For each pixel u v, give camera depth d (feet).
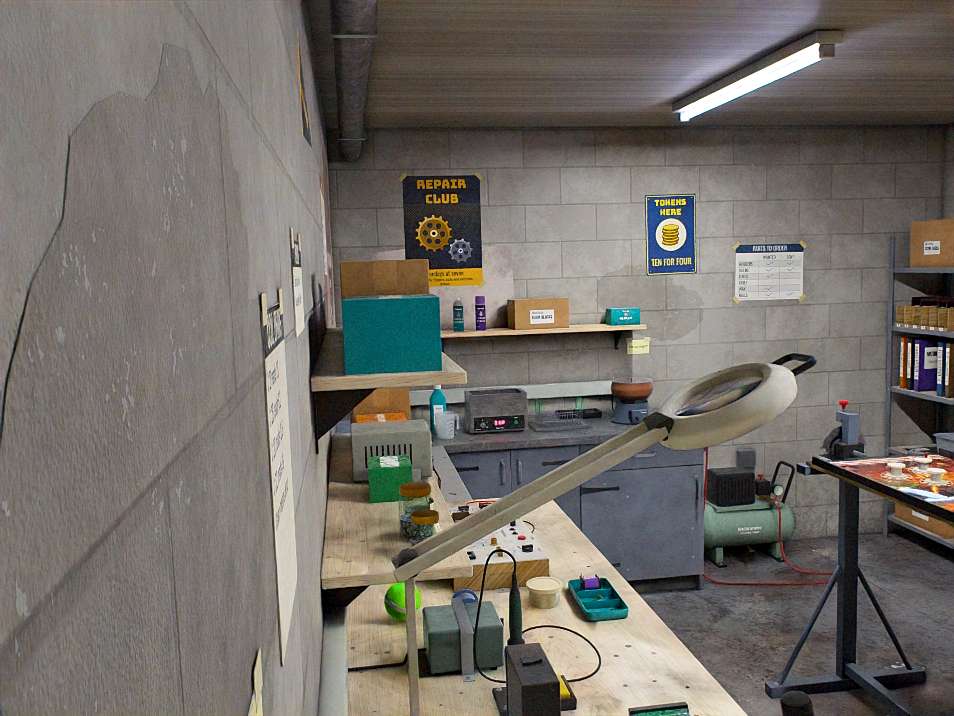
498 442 13.101
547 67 10.372
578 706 4.943
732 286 15.704
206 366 1.339
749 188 15.556
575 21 8.443
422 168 14.597
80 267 0.728
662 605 13.508
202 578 1.220
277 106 3.182
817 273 15.940
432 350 4.789
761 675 11.141
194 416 1.218
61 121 0.700
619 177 15.154
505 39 9.032
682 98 12.618
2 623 0.536
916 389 15.458
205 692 1.202
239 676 1.533
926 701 10.368
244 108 2.064
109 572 0.770
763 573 14.746
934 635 12.150
